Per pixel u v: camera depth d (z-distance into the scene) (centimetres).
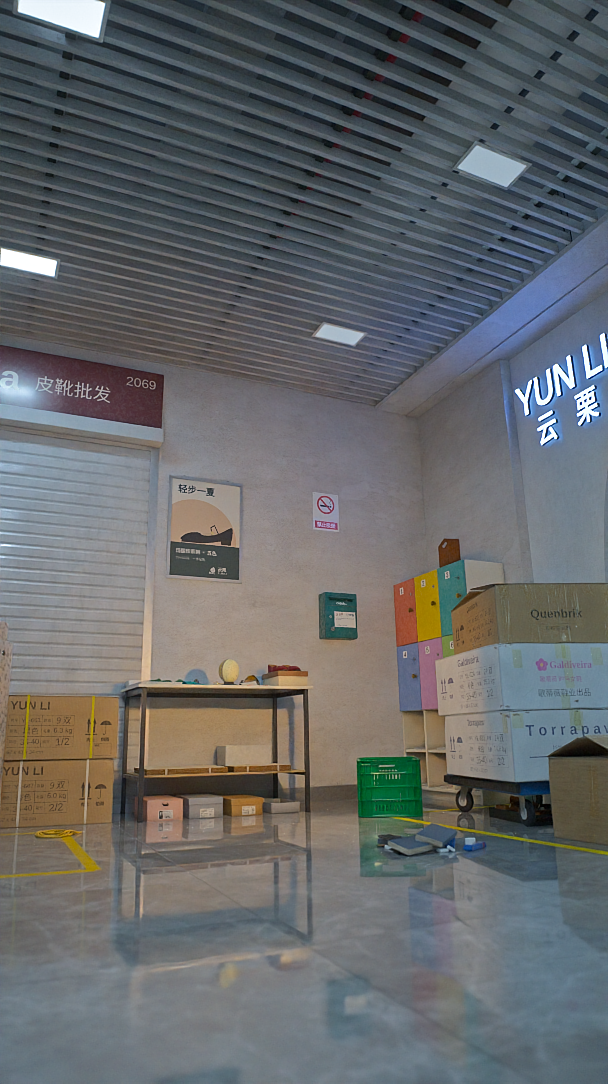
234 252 397.6
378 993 119.3
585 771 276.8
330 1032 103.5
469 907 177.6
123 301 438.2
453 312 459.4
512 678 334.0
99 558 453.7
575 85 287.9
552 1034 100.0
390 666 524.3
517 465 483.2
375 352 500.7
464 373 521.6
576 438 438.9
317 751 482.9
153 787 431.7
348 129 333.5
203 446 506.3
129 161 325.3
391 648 528.7
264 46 269.9
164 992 121.2
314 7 258.5
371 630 525.4
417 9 255.7
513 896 187.8
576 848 259.5
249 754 439.0
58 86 284.4
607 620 359.2
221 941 152.3
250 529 505.0
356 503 549.0
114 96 294.1
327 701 495.7
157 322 456.5
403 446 583.3
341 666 507.3
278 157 325.4
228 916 174.0
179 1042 100.5
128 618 451.6
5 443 447.0
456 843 281.8
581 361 440.7
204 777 446.3
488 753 341.7
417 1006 112.9
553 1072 88.3
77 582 443.9
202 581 479.8
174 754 442.2
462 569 461.8
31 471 449.5
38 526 442.6
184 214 365.8
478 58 277.2
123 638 447.0
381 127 315.1
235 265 407.8
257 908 181.9
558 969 128.2
